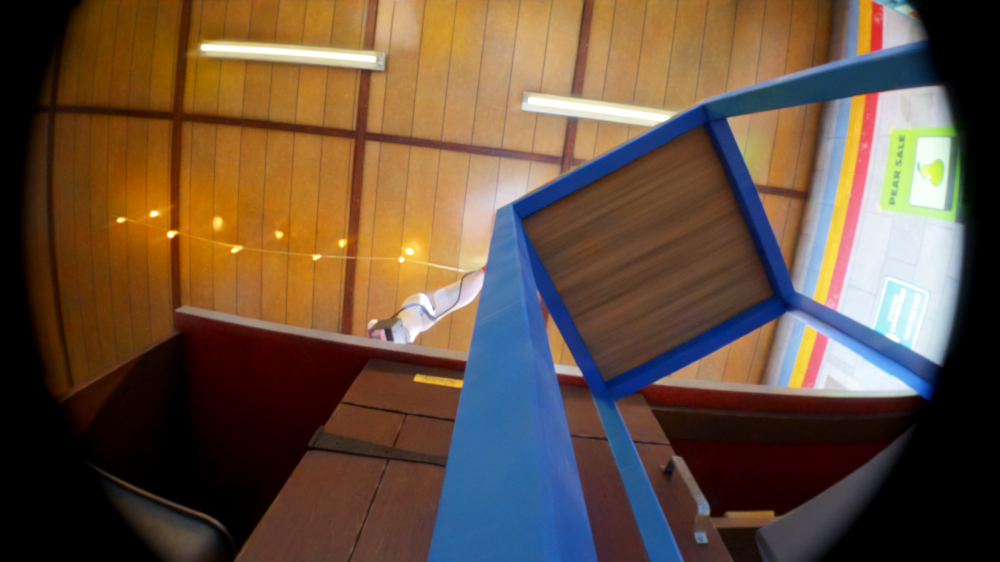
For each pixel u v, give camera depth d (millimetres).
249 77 2528
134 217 2701
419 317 1111
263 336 767
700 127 513
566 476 83
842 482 78
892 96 1832
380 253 2662
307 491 436
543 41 2431
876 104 1950
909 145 1712
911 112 1699
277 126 2550
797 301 495
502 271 221
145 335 2836
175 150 2595
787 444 759
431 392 676
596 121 2487
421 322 1114
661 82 2437
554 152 2524
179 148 2603
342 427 558
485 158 2546
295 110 2548
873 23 1952
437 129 2532
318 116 2548
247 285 2735
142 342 2847
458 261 2649
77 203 2709
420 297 1173
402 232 2636
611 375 566
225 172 2625
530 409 91
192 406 800
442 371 747
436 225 2620
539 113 2493
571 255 544
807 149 2453
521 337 130
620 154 500
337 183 2606
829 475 769
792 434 737
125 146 2628
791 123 2435
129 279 2775
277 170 2609
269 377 780
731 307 545
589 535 76
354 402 619
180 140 2601
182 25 2470
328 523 399
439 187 2584
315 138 2569
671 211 530
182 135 2600
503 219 419
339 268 2688
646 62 2423
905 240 1703
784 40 2362
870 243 1932
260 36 2487
